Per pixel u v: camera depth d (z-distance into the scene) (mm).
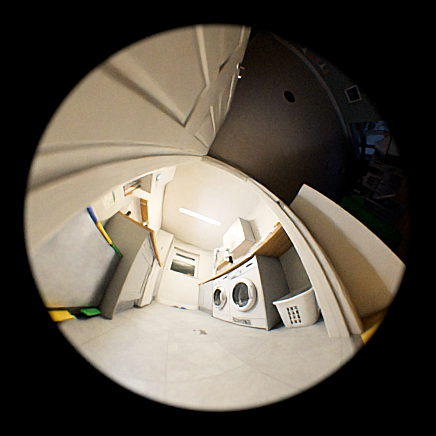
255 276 745
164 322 320
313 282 182
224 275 1291
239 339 189
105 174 70
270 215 1589
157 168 322
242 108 785
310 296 193
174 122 162
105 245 198
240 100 645
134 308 298
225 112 546
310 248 295
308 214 446
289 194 1990
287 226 533
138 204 1008
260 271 734
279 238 760
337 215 200
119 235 457
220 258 2959
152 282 871
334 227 212
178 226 2730
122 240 455
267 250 882
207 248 3412
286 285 655
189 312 1012
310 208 434
